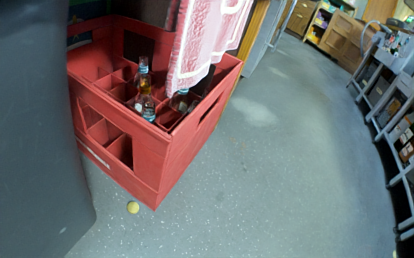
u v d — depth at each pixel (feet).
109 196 1.204
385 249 1.022
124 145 1.347
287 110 2.592
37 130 0.237
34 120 0.222
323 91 3.793
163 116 1.668
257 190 1.502
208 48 0.619
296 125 2.366
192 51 0.550
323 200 1.521
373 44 3.503
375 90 3.337
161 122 1.733
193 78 0.634
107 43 1.725
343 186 1.709
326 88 4.063
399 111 2.071
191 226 1.183
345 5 6.819
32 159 0.251
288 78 3.595
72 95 0.864
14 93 0.167
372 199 1.615
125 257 0.930
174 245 1.061
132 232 1.064
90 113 1.440
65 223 0.491
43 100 0.222
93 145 1.101
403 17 4.433
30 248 0.333
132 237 1.039
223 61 1.312
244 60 1.299
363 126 3.200
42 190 0.312
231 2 0.610
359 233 1.230
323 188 1.639
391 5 4.278
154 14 1.451
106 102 0.680
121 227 1.069
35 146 0.247
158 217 1.184
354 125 3.038
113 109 0.692
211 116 1.198
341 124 2.844
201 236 1.141
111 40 1.750
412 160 1.448
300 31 8.712
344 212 1.430
